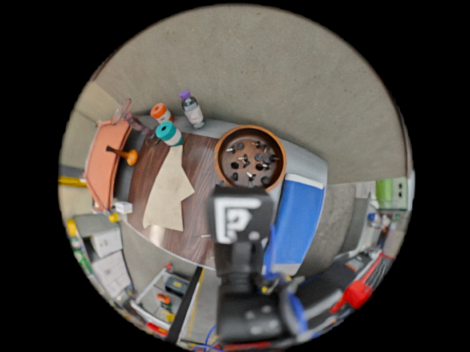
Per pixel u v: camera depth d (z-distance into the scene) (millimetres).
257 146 362
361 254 457
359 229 1195
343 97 108
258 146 355
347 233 1571
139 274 803
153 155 369
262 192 73
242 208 66
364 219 1139
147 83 185
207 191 366
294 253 335
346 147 272
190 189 363
